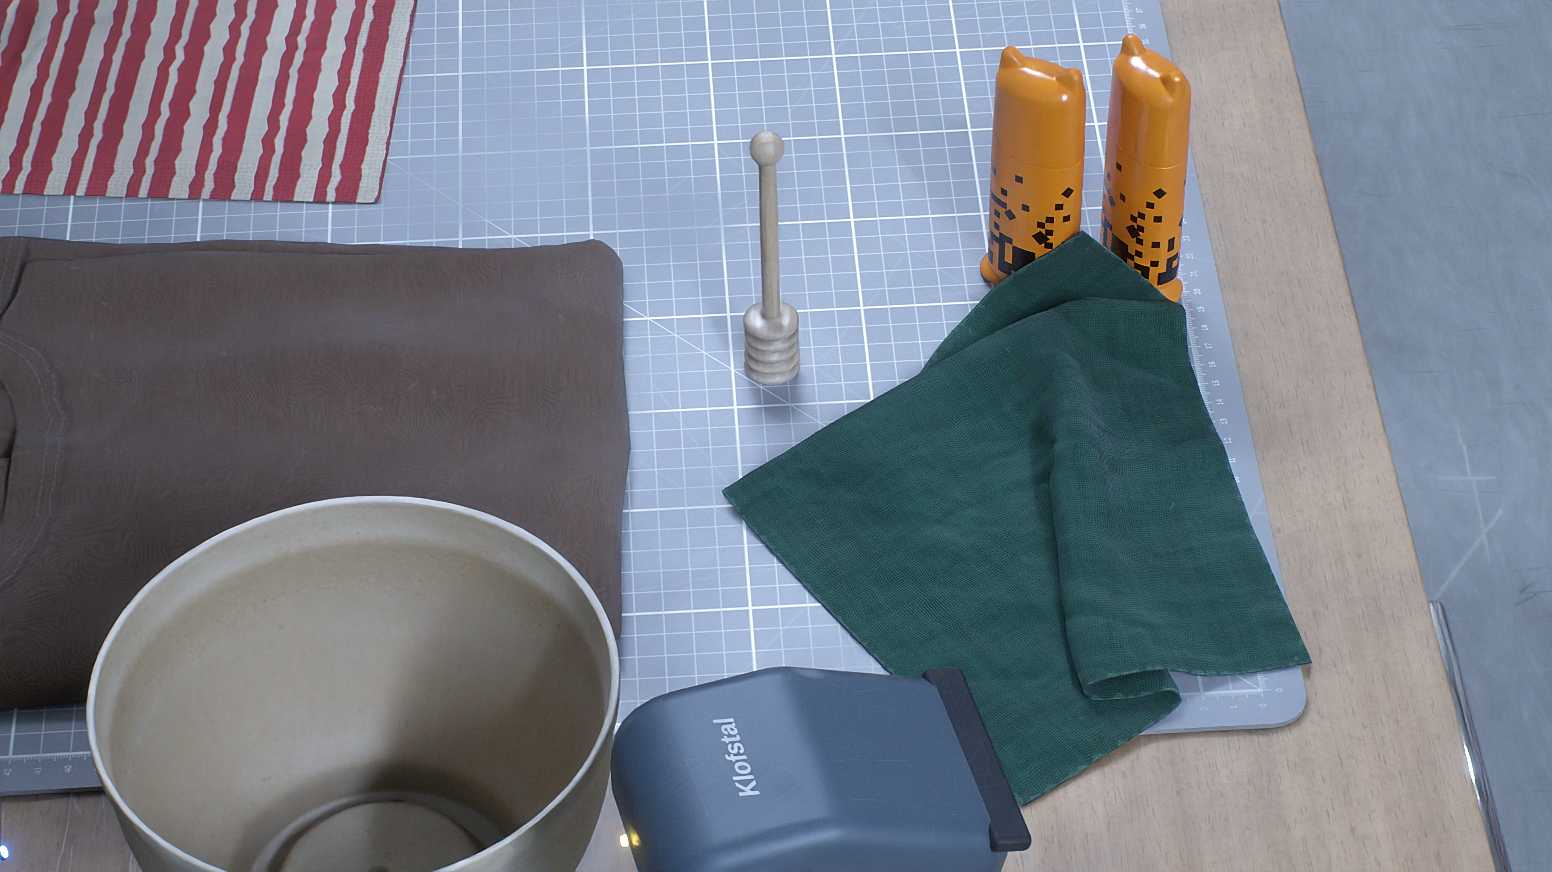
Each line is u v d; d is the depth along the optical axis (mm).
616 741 1037
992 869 1026
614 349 1386
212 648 1214
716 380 1396
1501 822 2342
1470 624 2460
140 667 1184
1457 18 2908
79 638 1289
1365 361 1403
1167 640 1291
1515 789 2361
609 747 1154
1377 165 2786
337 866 1217
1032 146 1371
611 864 1237
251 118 1504
